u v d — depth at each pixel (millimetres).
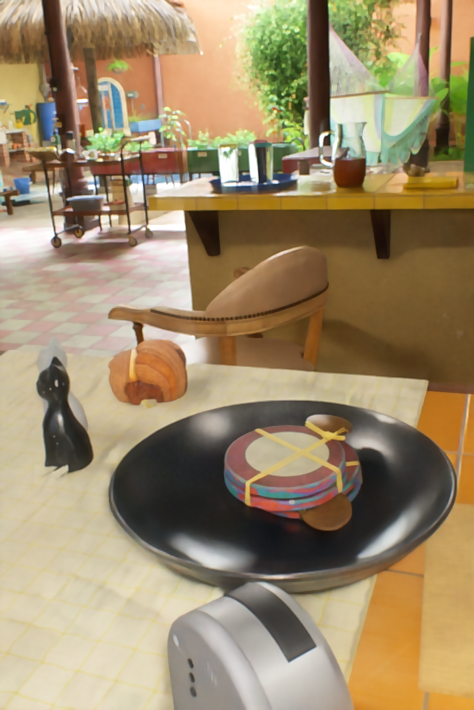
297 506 559
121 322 4190
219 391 884
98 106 9698
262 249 2615
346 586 526
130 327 4088
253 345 2284
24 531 620
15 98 16591
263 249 2614
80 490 679
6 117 16336
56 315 4415
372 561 464
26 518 639
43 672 465
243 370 938
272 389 880
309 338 2169
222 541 573
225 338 1867
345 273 2539
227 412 706
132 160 6271
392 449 645
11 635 499
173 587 537
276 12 8862
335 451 599
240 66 15768
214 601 354
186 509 614
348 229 2480
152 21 8428
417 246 2420
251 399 855
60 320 4307
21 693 449
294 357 2182
